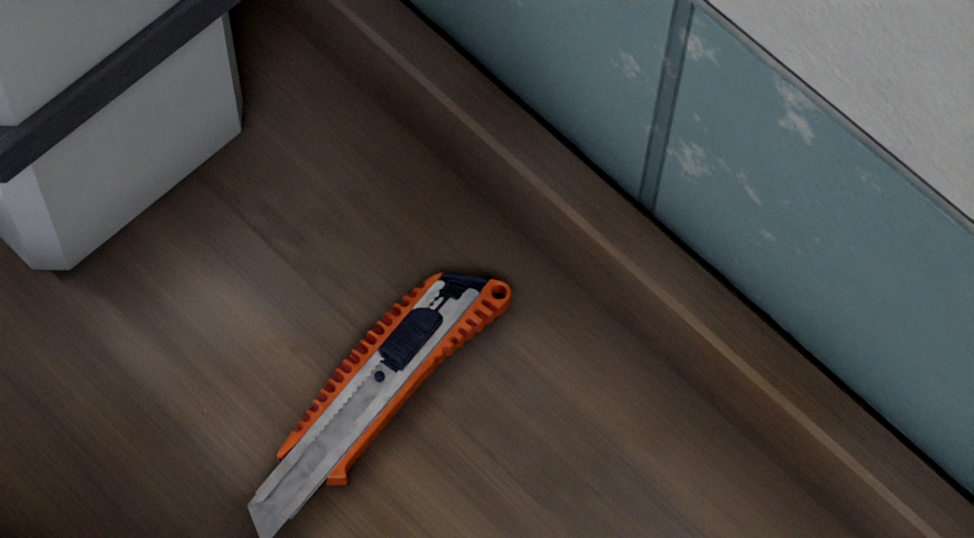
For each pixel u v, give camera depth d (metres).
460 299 0.955
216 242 0.981
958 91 0.686
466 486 0.929
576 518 0.923
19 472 0.929
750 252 0.883
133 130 0.915
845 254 0.820
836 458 0.879
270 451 0.935
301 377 0.951
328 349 0.958
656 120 0.868
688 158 0.868
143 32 0.861
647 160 0.900
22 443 0.935
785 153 0.802
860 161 0.764
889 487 0.868
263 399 0.946
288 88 1.019
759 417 0.912
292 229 0.985
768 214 0.847
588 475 0.932
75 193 0.915
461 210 0.990
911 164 0.738
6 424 0.939
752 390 0.899
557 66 0.906
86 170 0.908
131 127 0.912
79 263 0.975
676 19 0.798
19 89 0.824
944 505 0.865
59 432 0.938
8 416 0.941
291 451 0.921
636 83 0.859
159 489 0.927
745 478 0.933
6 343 0.957
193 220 0.986
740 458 0.937
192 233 0.983
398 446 0.937
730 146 0.833
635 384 0.952
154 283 0.971
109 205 0.946
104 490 0.926
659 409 0.947
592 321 0.966
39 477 0.928
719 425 0.944
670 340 0.931
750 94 0.793
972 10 0.651
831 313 0.863
